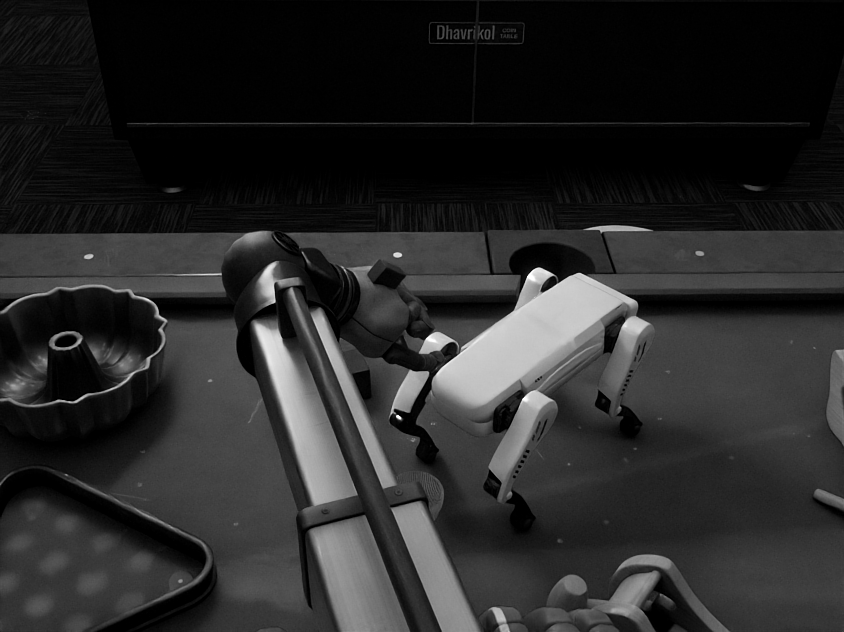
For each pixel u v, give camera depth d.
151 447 1.244
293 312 0.672
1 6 4.792
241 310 0.765
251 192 3.311
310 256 0.857
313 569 0.551
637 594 0.880
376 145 3.614
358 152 3.566
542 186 3.376
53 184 3.336
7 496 1.162
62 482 1.161
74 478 1.155
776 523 1.156
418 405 1.136
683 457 1.244
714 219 3.209
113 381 1.330
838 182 3.432
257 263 0.805
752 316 1.496
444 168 3.474
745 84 3.053
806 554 1.118
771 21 2.934
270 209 3.220
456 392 1.061
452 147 3.610
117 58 2.937
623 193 3.344
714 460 1.240
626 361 1.160
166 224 3.132
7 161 3.468
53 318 1.367
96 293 1.374
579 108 3.084
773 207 3.280
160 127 3.076
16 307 1.333
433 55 2.963
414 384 1.128
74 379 1.269
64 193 3.286
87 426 1.211
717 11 2.910
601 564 1.102
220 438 1.260
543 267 1.606
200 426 1.277
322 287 0.852
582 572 1.093
